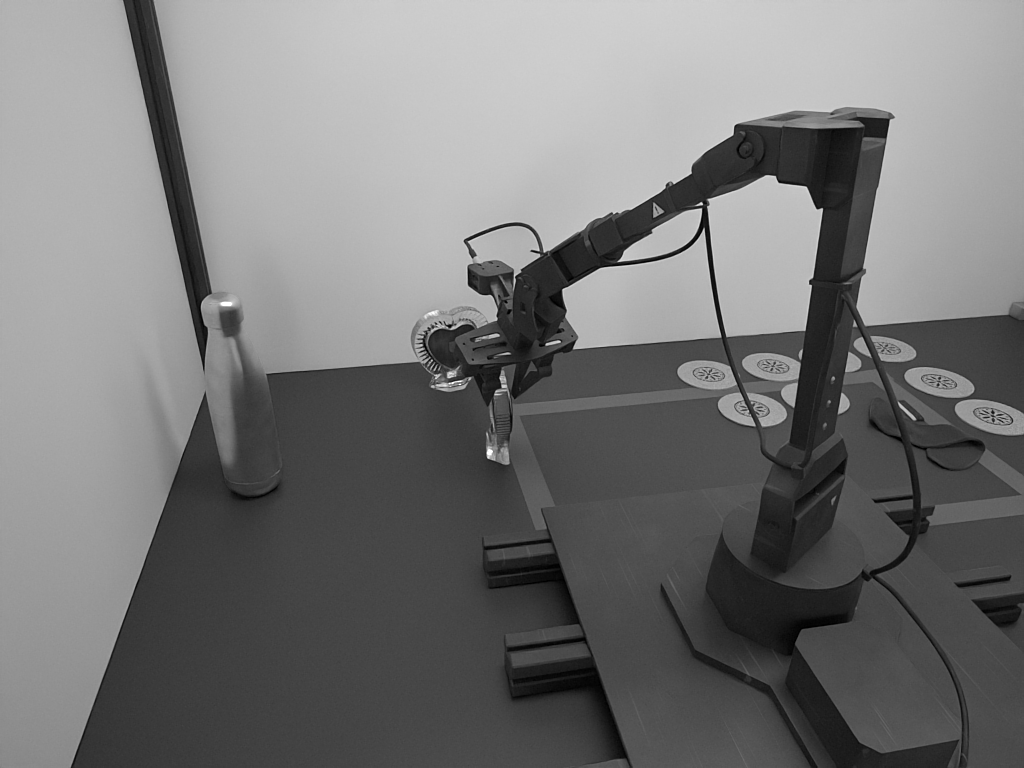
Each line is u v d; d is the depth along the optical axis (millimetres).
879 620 693
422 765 626
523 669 669
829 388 598
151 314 945
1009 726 606
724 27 1110
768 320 1364
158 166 1033
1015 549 861
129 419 834
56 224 687
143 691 691
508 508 927
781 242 1294
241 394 870
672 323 1331
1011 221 1357
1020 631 754
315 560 845
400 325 1241
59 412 660
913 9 1147
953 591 738
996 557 849
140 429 867
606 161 1173
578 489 962
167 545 868
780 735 598
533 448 1045
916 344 1338
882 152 534
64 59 738
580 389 1193
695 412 1131
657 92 1137
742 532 691
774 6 1108
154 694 688
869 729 542
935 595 733
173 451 989
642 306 1305
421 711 672
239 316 850
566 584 812
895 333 1379
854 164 512
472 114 1105
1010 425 1093
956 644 680
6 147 605
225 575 824
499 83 1091
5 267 586
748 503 729
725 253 1285
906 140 1246
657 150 1179
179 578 820
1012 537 879
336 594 799
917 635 689
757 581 646
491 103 1102
